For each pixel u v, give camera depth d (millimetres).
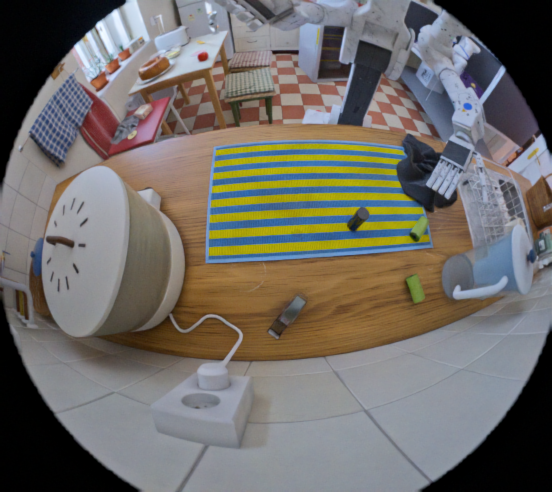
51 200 520
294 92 1760
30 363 75
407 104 1785
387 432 109
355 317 421
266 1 177
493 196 512
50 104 288
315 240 461
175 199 493
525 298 254
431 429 84
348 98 699
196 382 196
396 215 476
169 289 376
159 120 922
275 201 484
